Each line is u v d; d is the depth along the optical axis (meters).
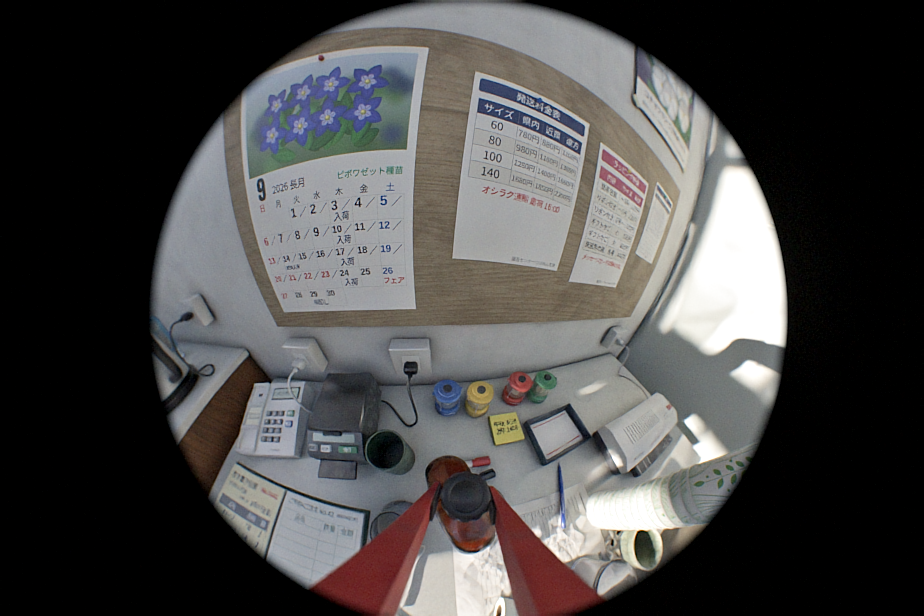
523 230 0.236
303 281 0.199
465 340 0.365
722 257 0.192
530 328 0.387
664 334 0.451
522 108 0.124
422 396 0.391
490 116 0.130
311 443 0.170
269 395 0.220
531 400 0.399
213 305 0.147
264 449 0.140
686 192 0.214
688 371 0.323
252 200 0.101
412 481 0.214
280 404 0.221
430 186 0.178
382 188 0.164
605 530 0.111
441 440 0.299
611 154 0.163
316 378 0.348
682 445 0.197
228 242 0.116
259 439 0.147
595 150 0.162
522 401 0.405
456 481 0.071
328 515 0.112
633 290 0.383
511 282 0.287
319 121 0.084
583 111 0.121
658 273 0.396
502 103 0.119
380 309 0.264
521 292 0.303
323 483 0.159
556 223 0.236
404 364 0.304
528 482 0.225
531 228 0.235
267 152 0.076
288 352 0.238
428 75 0.084
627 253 0.297
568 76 0.084
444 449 0.282
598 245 0.272
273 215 0.129
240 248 0.134
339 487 0.165
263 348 0.254
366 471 0.209
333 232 0.177
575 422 0.338
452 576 0.078
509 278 0.281
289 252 0.167
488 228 0.226
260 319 0.215
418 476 0.225
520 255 0.260
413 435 0.299
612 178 0.191
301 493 0.124
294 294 0.205
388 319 0.279
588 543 0.100
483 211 0.210
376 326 0.283
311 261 0.188
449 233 0.221
